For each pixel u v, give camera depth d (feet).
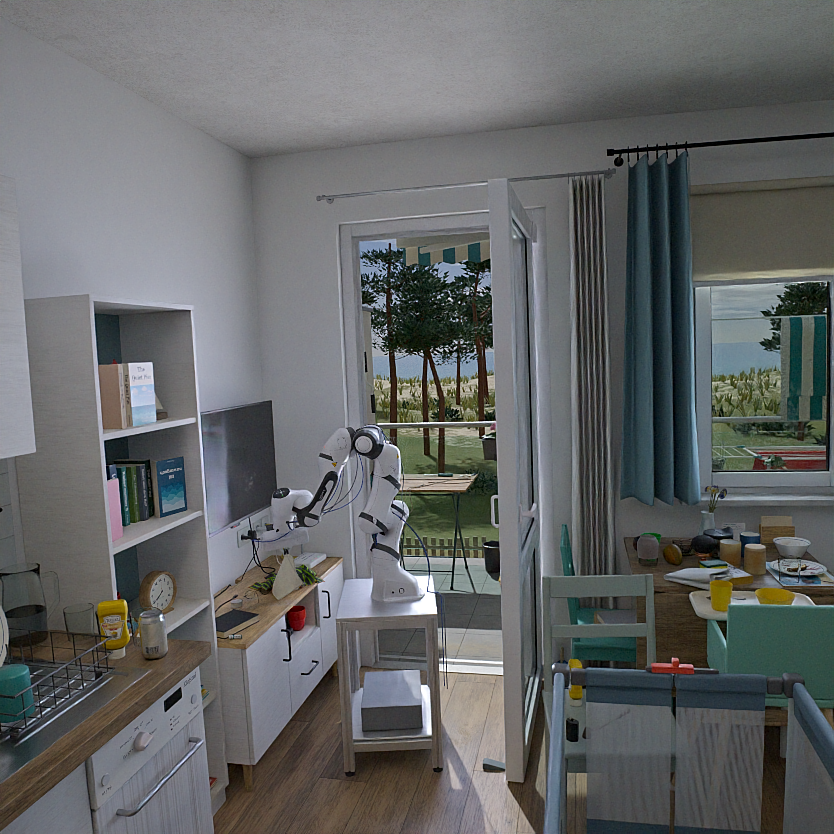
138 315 7.990
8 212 5.116
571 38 7.454
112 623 5.718
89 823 4.635
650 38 7.494
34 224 6.790
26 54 6.666
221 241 10.535
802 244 9.661
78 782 4.552
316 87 8.578
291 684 9.519
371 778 8.792
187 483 8.049
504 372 8.076
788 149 9.713
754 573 8.647
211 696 8.104
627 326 10.025
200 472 7.998
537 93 9.080
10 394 5.121
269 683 8.841
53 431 6.365
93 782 4.649
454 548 16.353
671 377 9.535
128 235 8.288
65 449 6.353
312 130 10.227
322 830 7.813
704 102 9.573
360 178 11.130
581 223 10.095
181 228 9.443
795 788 5.791
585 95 9.203
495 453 16.716
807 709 5.383
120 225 8.138
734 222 9.839
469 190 10.767
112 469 7.001
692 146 9.451
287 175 11.395
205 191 10.083
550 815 4.258
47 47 6.948
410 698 9.211
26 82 6.672
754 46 7.733
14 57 6.514
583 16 6.948
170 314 7.898
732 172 9.909
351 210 11.211
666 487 9.806
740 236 9.835
